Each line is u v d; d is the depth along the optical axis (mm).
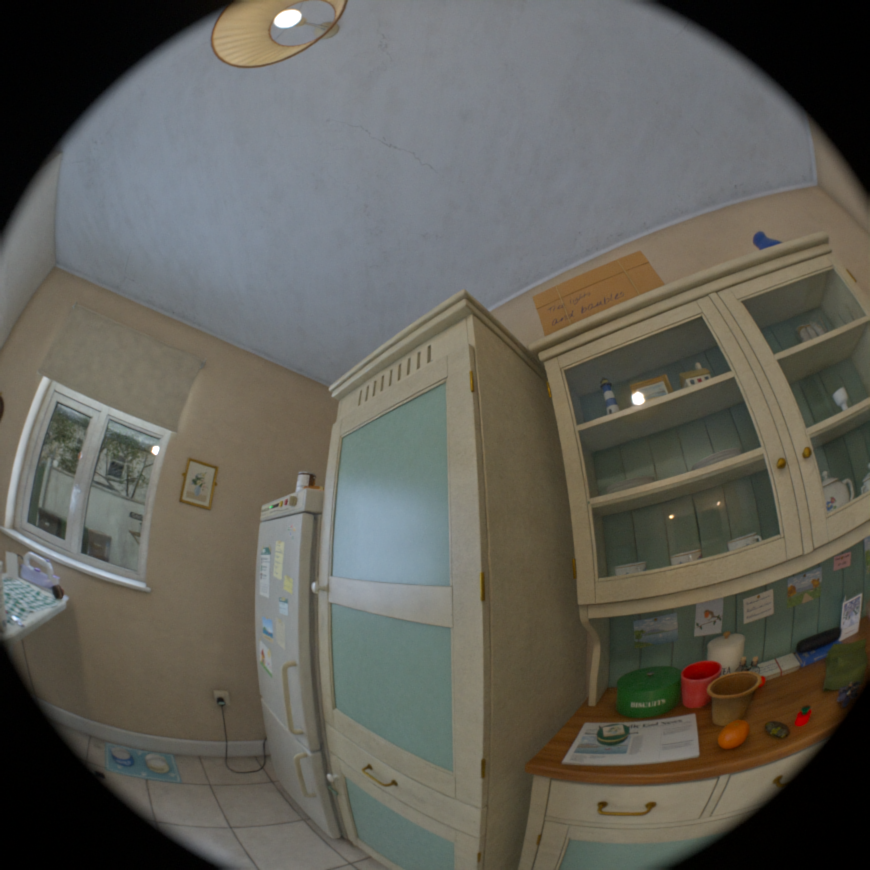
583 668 693
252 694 1043
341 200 939
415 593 559
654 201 833
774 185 422
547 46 310
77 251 542
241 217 897
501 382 742
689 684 367
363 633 632
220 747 690
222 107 385
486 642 434
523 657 491
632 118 508
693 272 818
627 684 491
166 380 1205
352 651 638
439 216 1052
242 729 869
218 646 1047
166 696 661
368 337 1744
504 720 392
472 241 1171
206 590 1134
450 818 269
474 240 1166
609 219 982
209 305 1318
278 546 981
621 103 462
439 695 444
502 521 565
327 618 736
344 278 1329
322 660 699
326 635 718
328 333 1684
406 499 671
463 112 618
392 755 431
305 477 1131
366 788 419
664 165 653
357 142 708
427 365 797
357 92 508
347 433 944
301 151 694
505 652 456
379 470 773
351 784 460
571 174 818
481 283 1398
